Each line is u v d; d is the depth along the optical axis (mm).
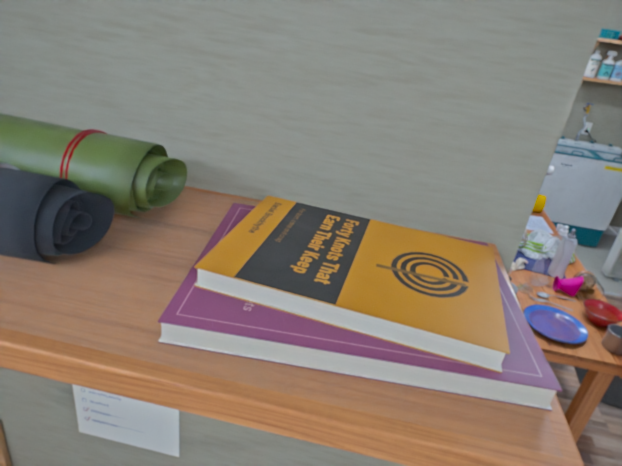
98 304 278
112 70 417
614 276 3925
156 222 378
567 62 350
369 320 257
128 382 237
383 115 391
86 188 348
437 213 420
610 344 1775
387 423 226
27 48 423
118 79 420
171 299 267
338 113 397
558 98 362
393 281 287
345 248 317
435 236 351
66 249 309
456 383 247
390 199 422
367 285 279
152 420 614
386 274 293
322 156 416
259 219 341
